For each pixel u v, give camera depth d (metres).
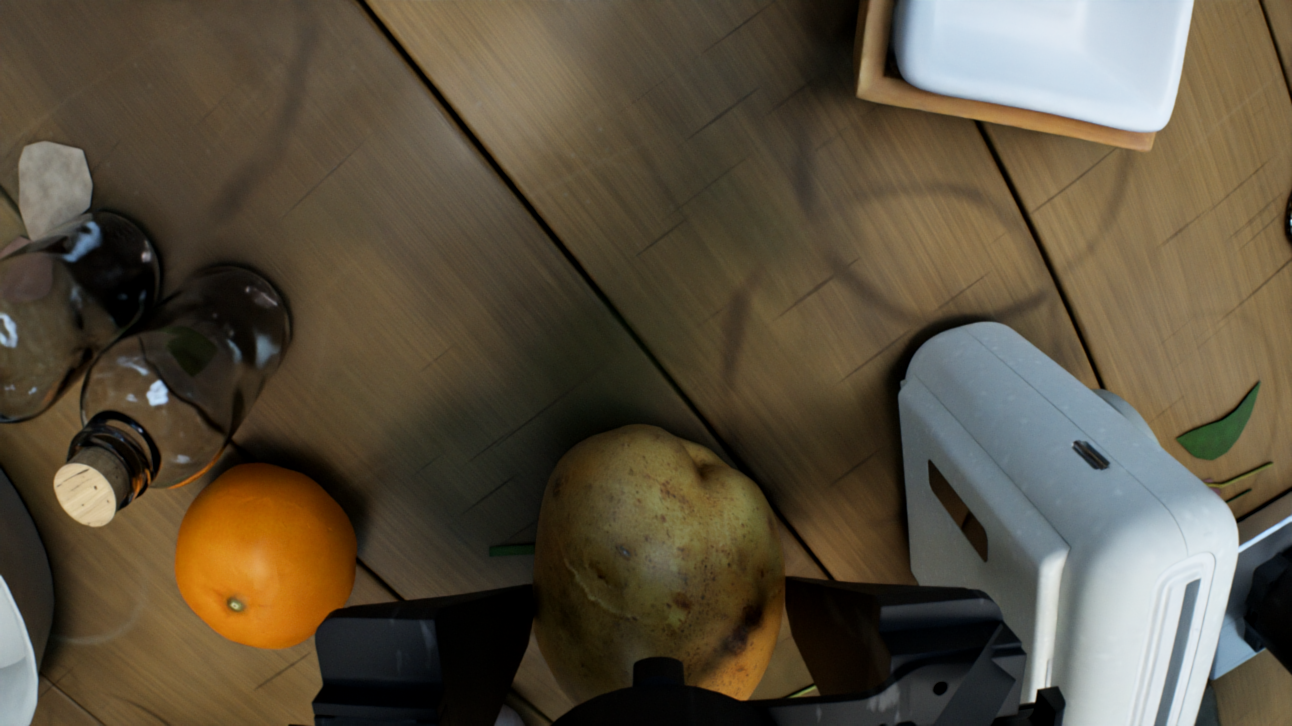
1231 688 0.391
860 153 0.243
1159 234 0.266
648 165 0.237
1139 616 0.160
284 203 0.227
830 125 0.238
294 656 0.294
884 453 0.288
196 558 0.218
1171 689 0.175
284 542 0.224
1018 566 0.189
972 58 0.192
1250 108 0.250
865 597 0.177
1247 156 0.258
